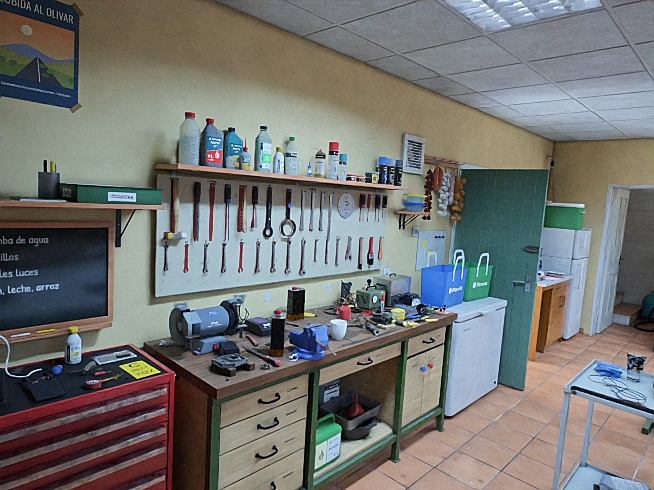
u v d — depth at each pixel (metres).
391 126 3.472
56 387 1.592
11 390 1.584
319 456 2.351
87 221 1.959
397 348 2.726
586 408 3.761
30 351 1.860
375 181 3.058
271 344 2.086
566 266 5.586
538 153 5.843
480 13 2.408
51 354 1.919
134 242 2.121
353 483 2.587
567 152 6.110
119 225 2.057
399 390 2.780
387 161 3.161
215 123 2.358
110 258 2.034
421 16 2.296
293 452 2.169
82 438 1.548
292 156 2.675
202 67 2.266
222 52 2.337
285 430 2.100
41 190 1.673
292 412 2.120
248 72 2.468
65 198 1.778
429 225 4.064
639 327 6.588
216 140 2.147
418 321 2.831
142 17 2.024
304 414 2.183
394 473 2.705
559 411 3.677
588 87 3.417
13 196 1.698
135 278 2.146
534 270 3.923
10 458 1.396
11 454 1.411
